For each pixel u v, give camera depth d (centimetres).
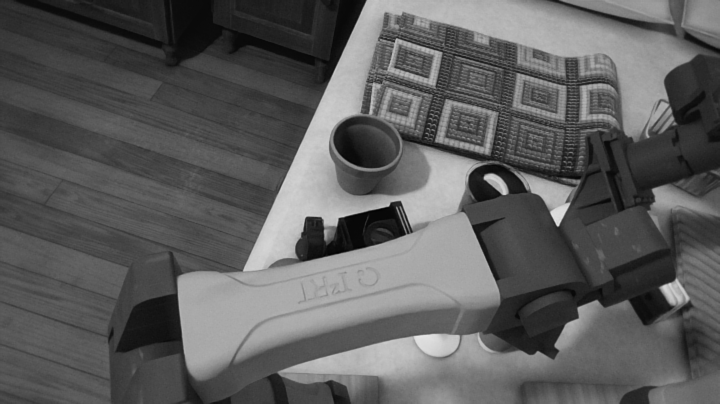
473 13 131.7
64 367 131.6
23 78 176.9
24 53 182.7
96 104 176.5
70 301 140.5
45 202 154.4
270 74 197.9
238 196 166.9
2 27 187.3
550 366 84.6
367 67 114.5
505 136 107.4
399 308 33.8
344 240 79.9
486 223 36.9
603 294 41.2
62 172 160.6
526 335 52.1
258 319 32.6
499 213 37.1
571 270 35.4
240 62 198.5
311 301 33.3
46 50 185.2
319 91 197.6
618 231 40.5
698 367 87.0
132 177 163.9
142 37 196.6
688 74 65.9
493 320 36.6
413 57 115.2
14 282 140.6
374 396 75.5
